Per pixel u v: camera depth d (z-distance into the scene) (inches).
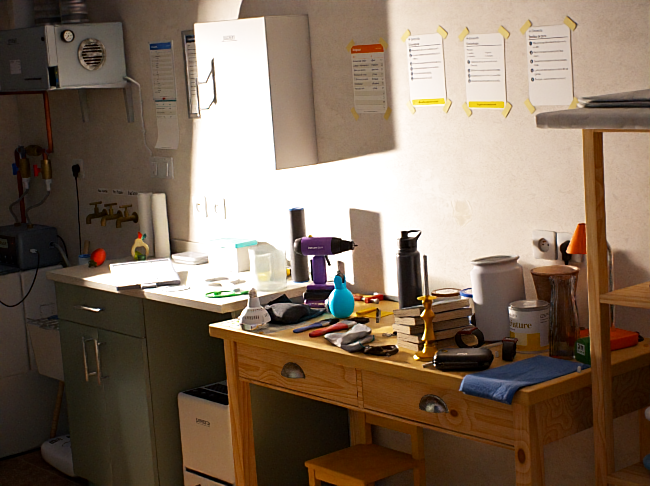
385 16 159.43
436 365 128.09
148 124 203.95
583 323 142.71
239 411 157.06
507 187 148.28
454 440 161.24
